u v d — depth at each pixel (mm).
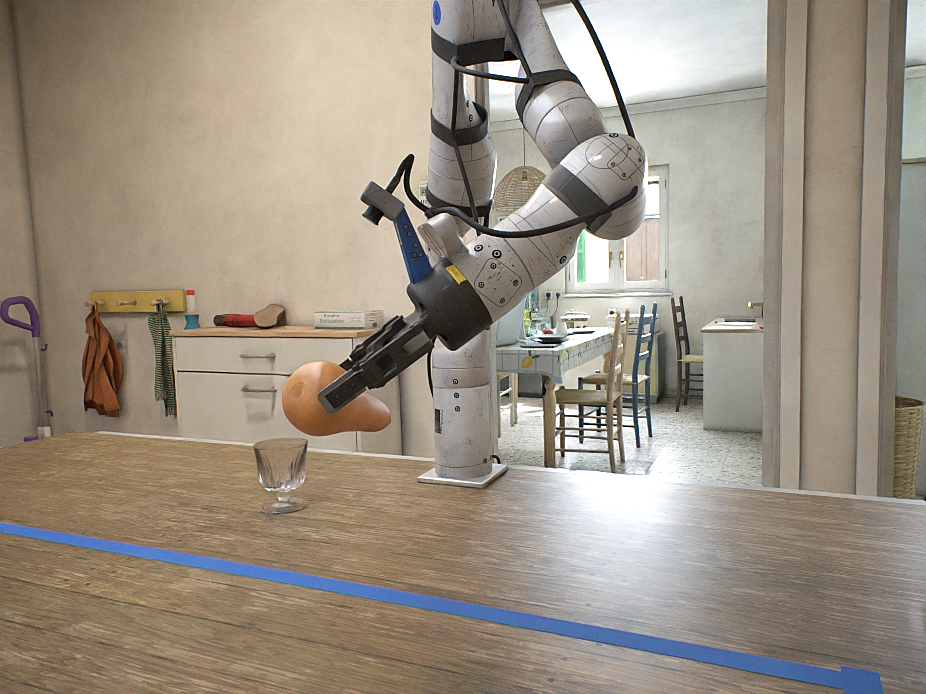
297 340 2419
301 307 2748
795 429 2043
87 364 3142
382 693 547
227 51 2779
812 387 2027
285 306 2780
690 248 6412
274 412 2490
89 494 1103
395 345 577
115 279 3155
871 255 1924
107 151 3100
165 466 1259
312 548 848
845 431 2003
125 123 3040
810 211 1987
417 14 2428
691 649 598
